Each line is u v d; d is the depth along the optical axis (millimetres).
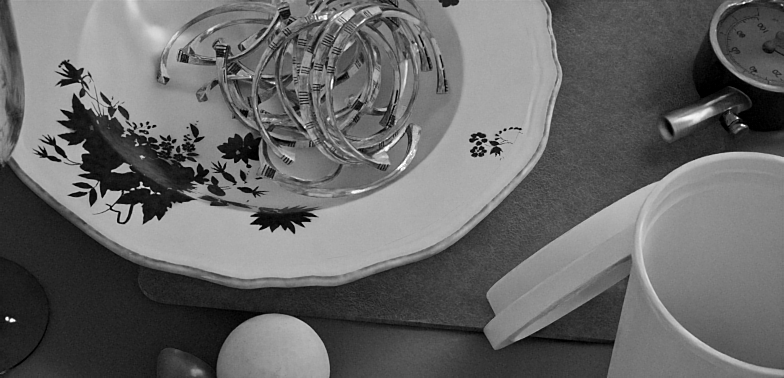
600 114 831
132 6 815
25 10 788
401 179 756
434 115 790
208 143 791
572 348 758
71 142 750
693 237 685
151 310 754
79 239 772
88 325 747
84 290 757
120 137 768
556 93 780
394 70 779
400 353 750
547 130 767
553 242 684
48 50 780
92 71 785
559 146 818
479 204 742
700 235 686
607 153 817
